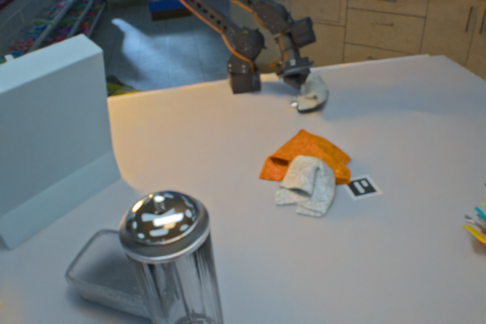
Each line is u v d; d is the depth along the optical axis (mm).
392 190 864
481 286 647
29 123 692
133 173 985
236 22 3408
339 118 1129
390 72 1361
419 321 608
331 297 658
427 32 2536
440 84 1264
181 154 1038
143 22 5260
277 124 1126
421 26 2538
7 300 695
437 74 1327
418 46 2619
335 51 3008
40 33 2923
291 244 760
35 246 802
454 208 803
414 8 2504
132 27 5109
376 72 1367
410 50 2666
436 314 614
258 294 674
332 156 919
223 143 1066
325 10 2882
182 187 926
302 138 965
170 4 5168
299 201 843
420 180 884
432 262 698
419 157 953
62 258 771
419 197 839
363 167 937
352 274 692
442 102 1166
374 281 677
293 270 710
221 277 709
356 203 839
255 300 665
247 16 3308
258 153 1016
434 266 690
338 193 869
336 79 1341
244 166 975
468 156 942
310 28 1122
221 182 931
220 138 1087
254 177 937
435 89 1237
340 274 695
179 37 4597
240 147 1044
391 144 1006
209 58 3967
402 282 670
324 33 2982
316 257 730
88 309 671
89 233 823
